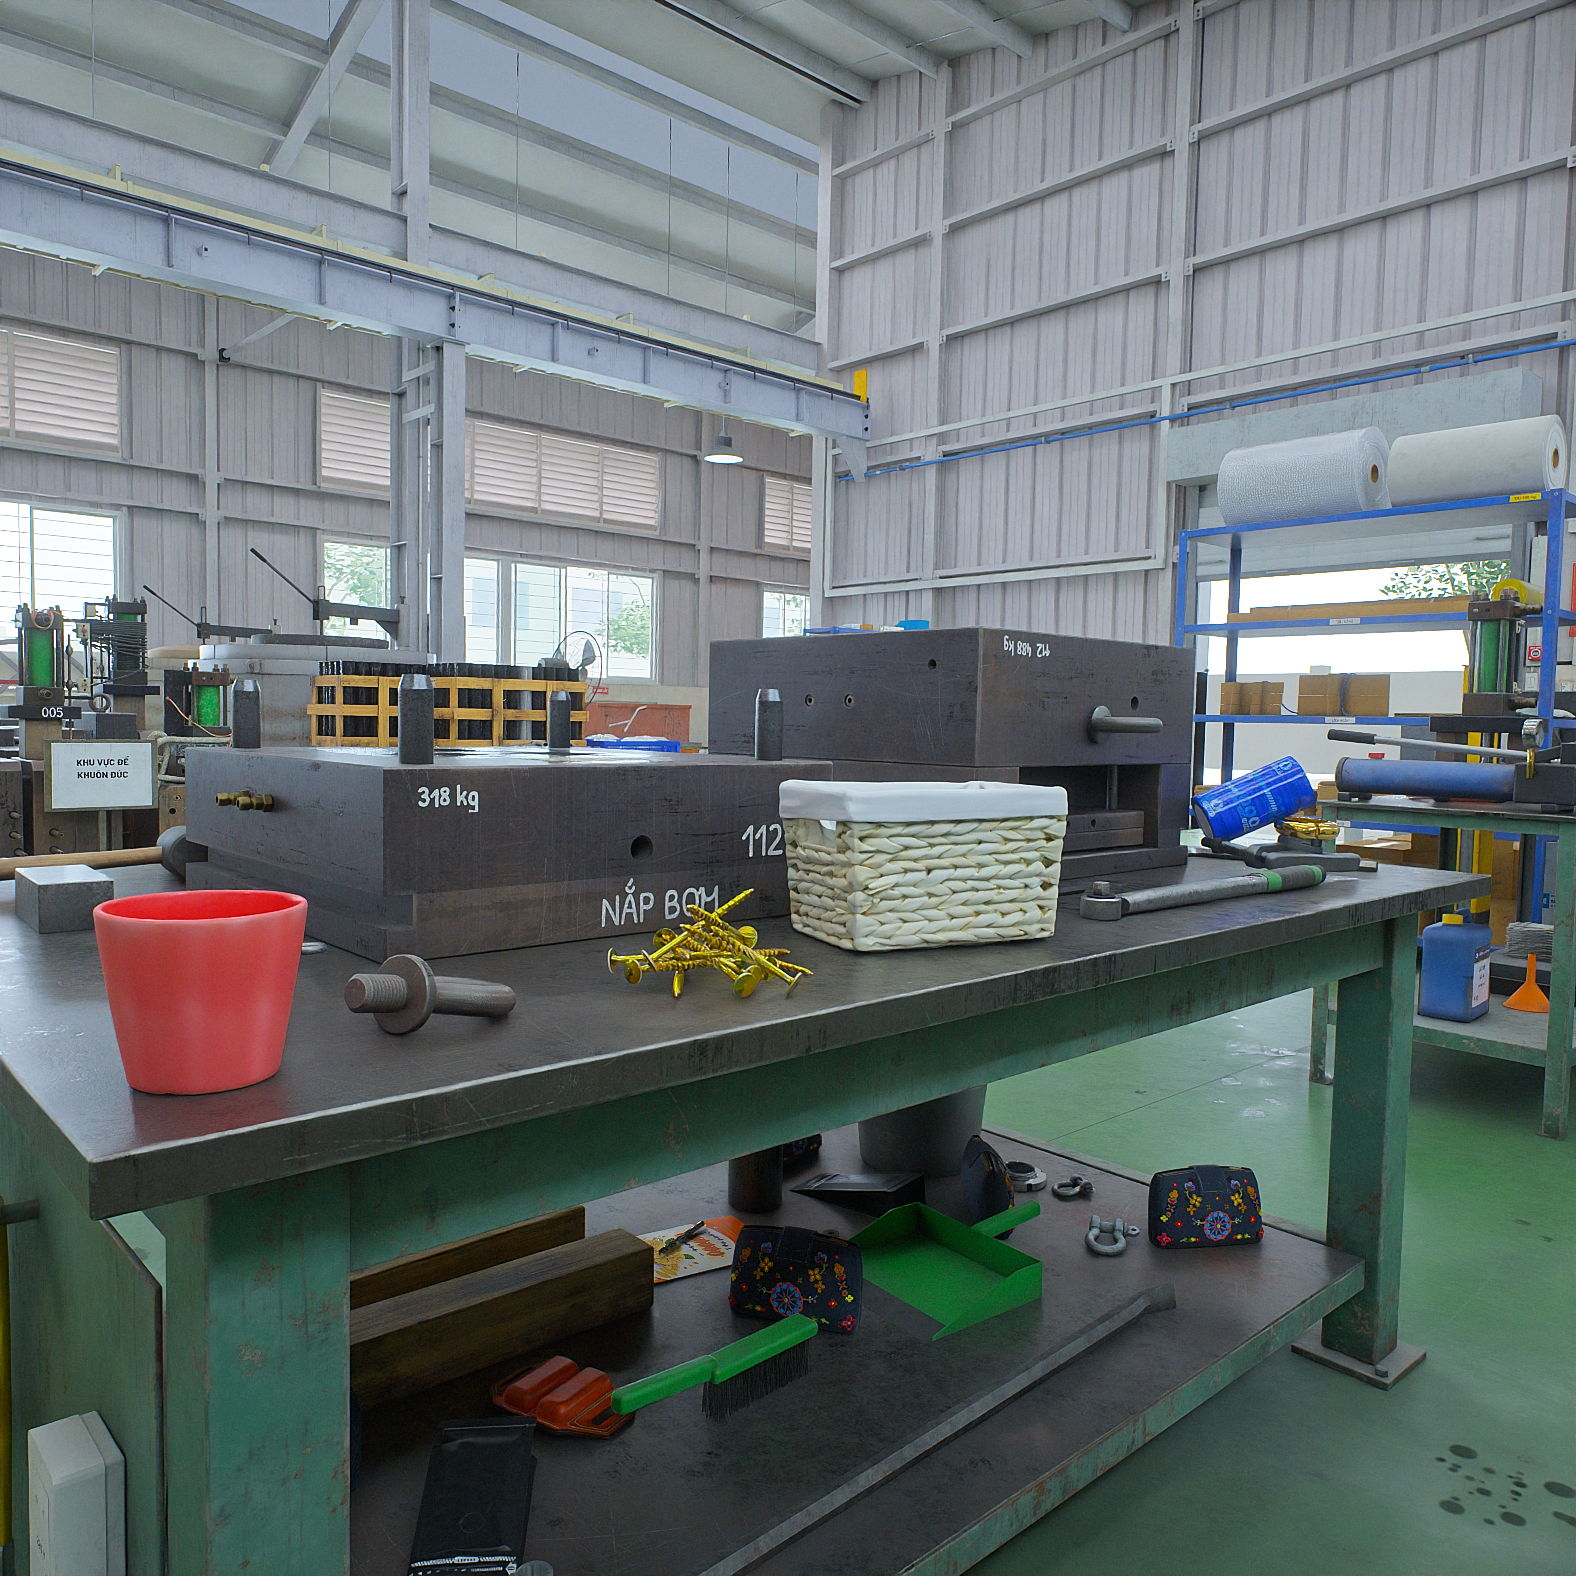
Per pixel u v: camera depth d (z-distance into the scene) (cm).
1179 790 177.2
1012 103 1237.2
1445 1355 180.3
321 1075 67.8
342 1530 71.0
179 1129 58.7
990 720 146.9
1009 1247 165.3
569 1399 129.1
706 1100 89.7
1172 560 1111.1
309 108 1250.1
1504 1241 221.2
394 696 730.1
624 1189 85.2
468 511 1751.7
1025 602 1239.7
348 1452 71.1
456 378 1038.0
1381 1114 172.8
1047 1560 134.4
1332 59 999.0
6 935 106.8
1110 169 1149.9
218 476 1521.8
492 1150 78.0
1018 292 1237.2
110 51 1166.6
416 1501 116.8
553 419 1853.2
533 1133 79.9
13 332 1372.1
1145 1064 332.0
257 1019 64.9
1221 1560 134.9
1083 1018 122.2
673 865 115.9
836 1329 149.9
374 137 1335.2
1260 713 542.3
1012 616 1252.7
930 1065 106.6
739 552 2116.9
